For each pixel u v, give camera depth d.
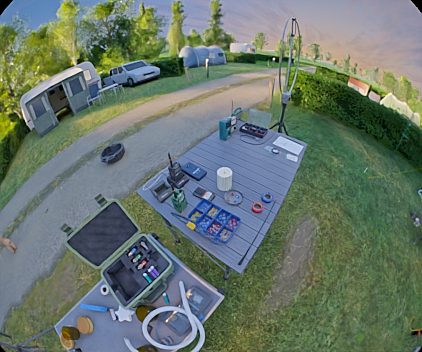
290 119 3.022
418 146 1.462
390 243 0.978
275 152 0.995
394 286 0.622
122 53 16.806
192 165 0.916
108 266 0.556
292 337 0.680
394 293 0.568
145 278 0.543
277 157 0.979
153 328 0.441
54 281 0.896
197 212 0.713
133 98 5.082
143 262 0.582
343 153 2.183
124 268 0.615
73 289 0.902
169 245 1.312
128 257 0.603
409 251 0.780
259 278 1.073
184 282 0.597
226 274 0.946
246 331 0.784
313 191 1.640
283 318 0.815
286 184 0.811
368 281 0.807
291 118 3.084
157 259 0.611
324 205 1.499
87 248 0.492
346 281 0.894
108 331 0.391
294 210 1.497
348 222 1.301
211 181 0.852
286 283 1.012
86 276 1.018
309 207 1.501
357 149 2.283
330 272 0.995
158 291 0.563
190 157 1.011
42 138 4.082
